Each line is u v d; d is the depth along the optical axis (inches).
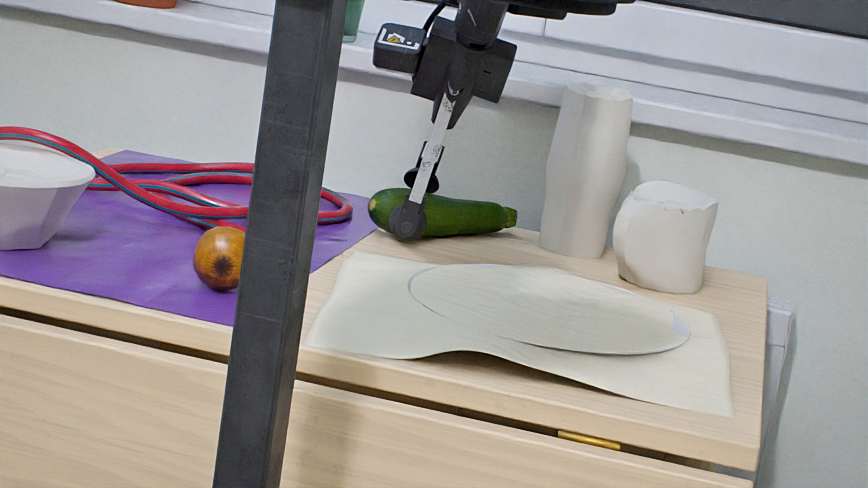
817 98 76.72
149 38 78.21
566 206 67.99
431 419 49.07
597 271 66.71
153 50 78.30
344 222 68.01
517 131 75.32
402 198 65.76
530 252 68.17
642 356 52.94
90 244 58.10
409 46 61.53
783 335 71.71
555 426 49.33
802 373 74.83
